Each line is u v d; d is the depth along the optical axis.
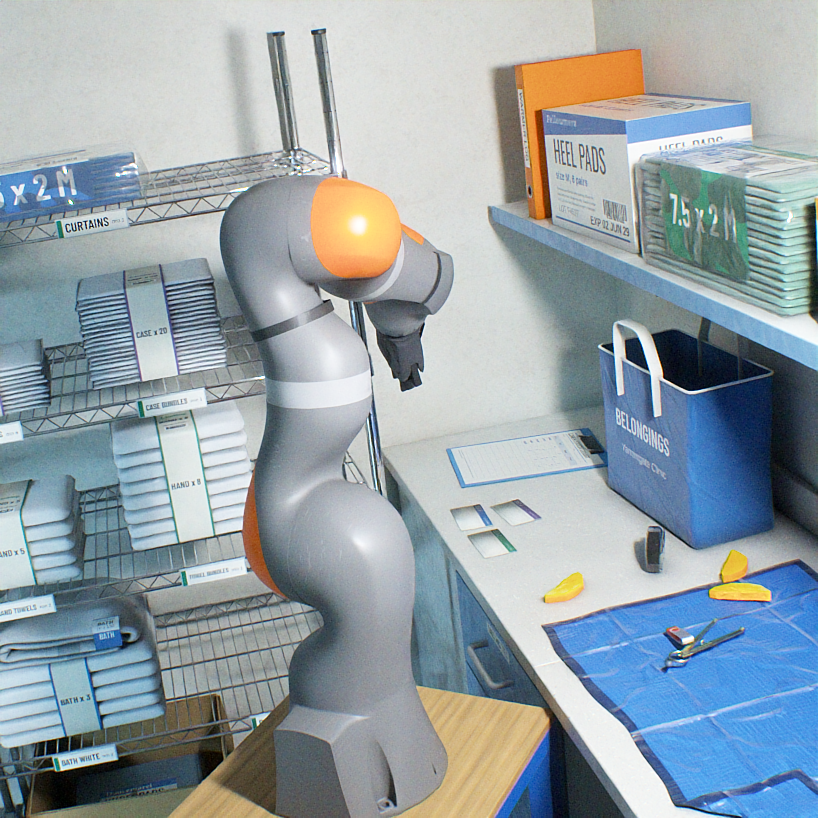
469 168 2.663
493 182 2.680
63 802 2.737
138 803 2.378
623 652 1.772
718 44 2.106
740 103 1.988
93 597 2.388
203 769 2.764
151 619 2.418
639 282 1.919
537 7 2.604
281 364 1.474
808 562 1.945
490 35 2.601
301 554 1.493
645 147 1.969
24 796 2.774
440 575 2.485
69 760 2.238
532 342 2.787
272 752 1.731
